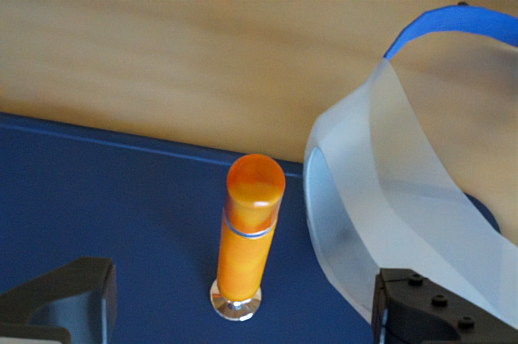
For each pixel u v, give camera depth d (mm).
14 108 417
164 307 389
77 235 397
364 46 437
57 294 228
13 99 418
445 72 435
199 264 396
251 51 433
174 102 422
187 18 436
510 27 424
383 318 239
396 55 436
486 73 436
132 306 388
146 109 420
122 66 426
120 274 393
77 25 432
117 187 405
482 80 435
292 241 402
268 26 437
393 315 235
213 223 402
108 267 249
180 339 385
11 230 396
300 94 427
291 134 420
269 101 425
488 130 427
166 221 401
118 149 411
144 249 397
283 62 432
